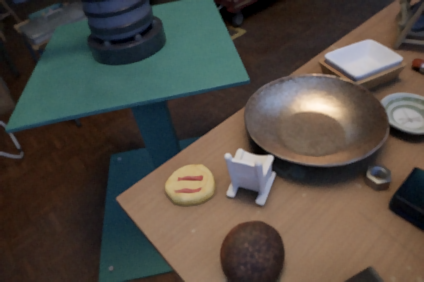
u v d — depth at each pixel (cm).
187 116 170.6
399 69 53.8
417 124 46.7
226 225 39.5
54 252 119.7
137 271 109.3
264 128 49.8
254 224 33.2
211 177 43.7
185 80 68.6
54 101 69.0
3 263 118.1
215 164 47.1
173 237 39.2
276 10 256.2
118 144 160.9
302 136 48.9
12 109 198.0
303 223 38.4
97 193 138.9
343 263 34.2
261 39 223.3
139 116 94.8
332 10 244.5
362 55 58.7
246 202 41.6
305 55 200.6
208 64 72.3
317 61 64.0
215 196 42.9
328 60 55.6
